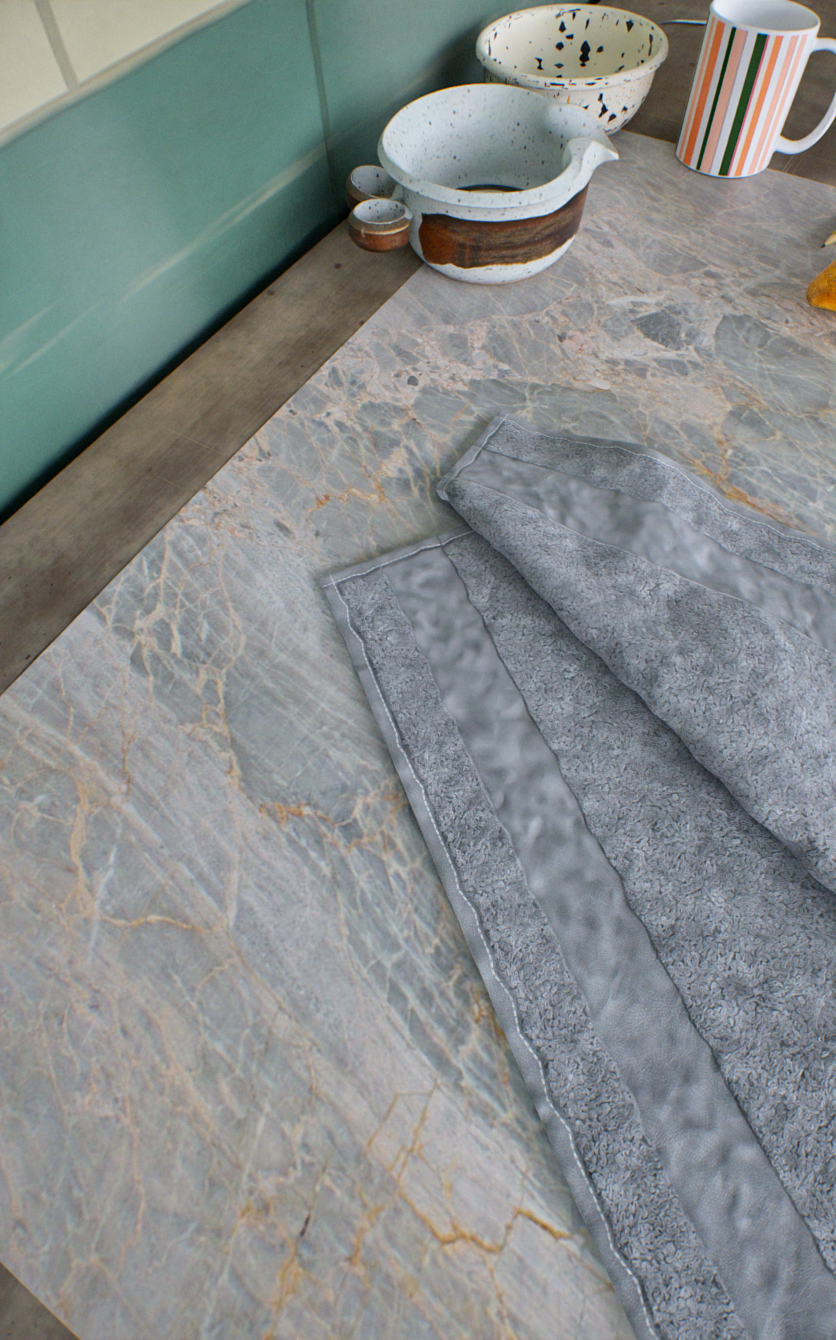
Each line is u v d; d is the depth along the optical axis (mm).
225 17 376
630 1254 223
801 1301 216
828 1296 216
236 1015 262
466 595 345
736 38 455
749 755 283
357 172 468
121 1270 227
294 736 316
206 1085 252
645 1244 224
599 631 316
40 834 298
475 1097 248
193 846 293
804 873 278
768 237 491
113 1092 251
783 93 480
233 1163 240
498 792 297
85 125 339
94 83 333
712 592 332
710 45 472
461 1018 260
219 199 432
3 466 388
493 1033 257
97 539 375
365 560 362
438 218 432
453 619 339
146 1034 260
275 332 455
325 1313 221
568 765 302
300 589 355
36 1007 265
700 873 279
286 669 333
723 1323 214
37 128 320
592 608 321
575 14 558
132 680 332
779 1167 233
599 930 270
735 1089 243
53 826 299
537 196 402
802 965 262
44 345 376
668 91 600
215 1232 231
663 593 332
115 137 356
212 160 414
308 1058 255
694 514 356
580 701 316
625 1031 253
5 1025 263
